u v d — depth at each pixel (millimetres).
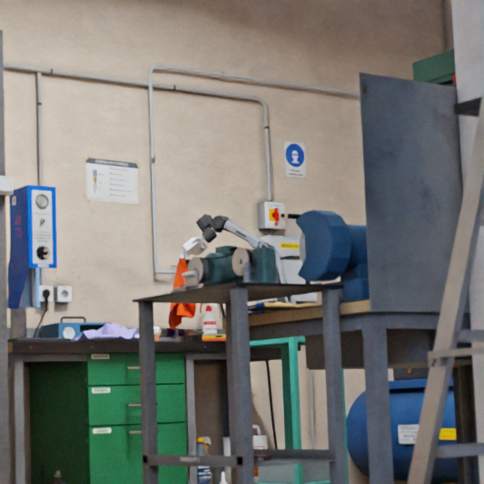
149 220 6601
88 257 6371
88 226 6392
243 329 3006
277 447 6816
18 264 5753
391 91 3236
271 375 6928
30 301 5841
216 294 3222
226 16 7045
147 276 6554
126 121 6593
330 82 7421
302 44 7334
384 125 3209
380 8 7720
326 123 7366
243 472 2961
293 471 5653
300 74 7298
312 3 7414
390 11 7764
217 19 7007
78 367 5690
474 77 3319
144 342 3328
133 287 6499
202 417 6643
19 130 6237
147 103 6680
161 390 5833
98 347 5637
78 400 5677
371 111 3189
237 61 7051
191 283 3274
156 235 6552
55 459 5824
